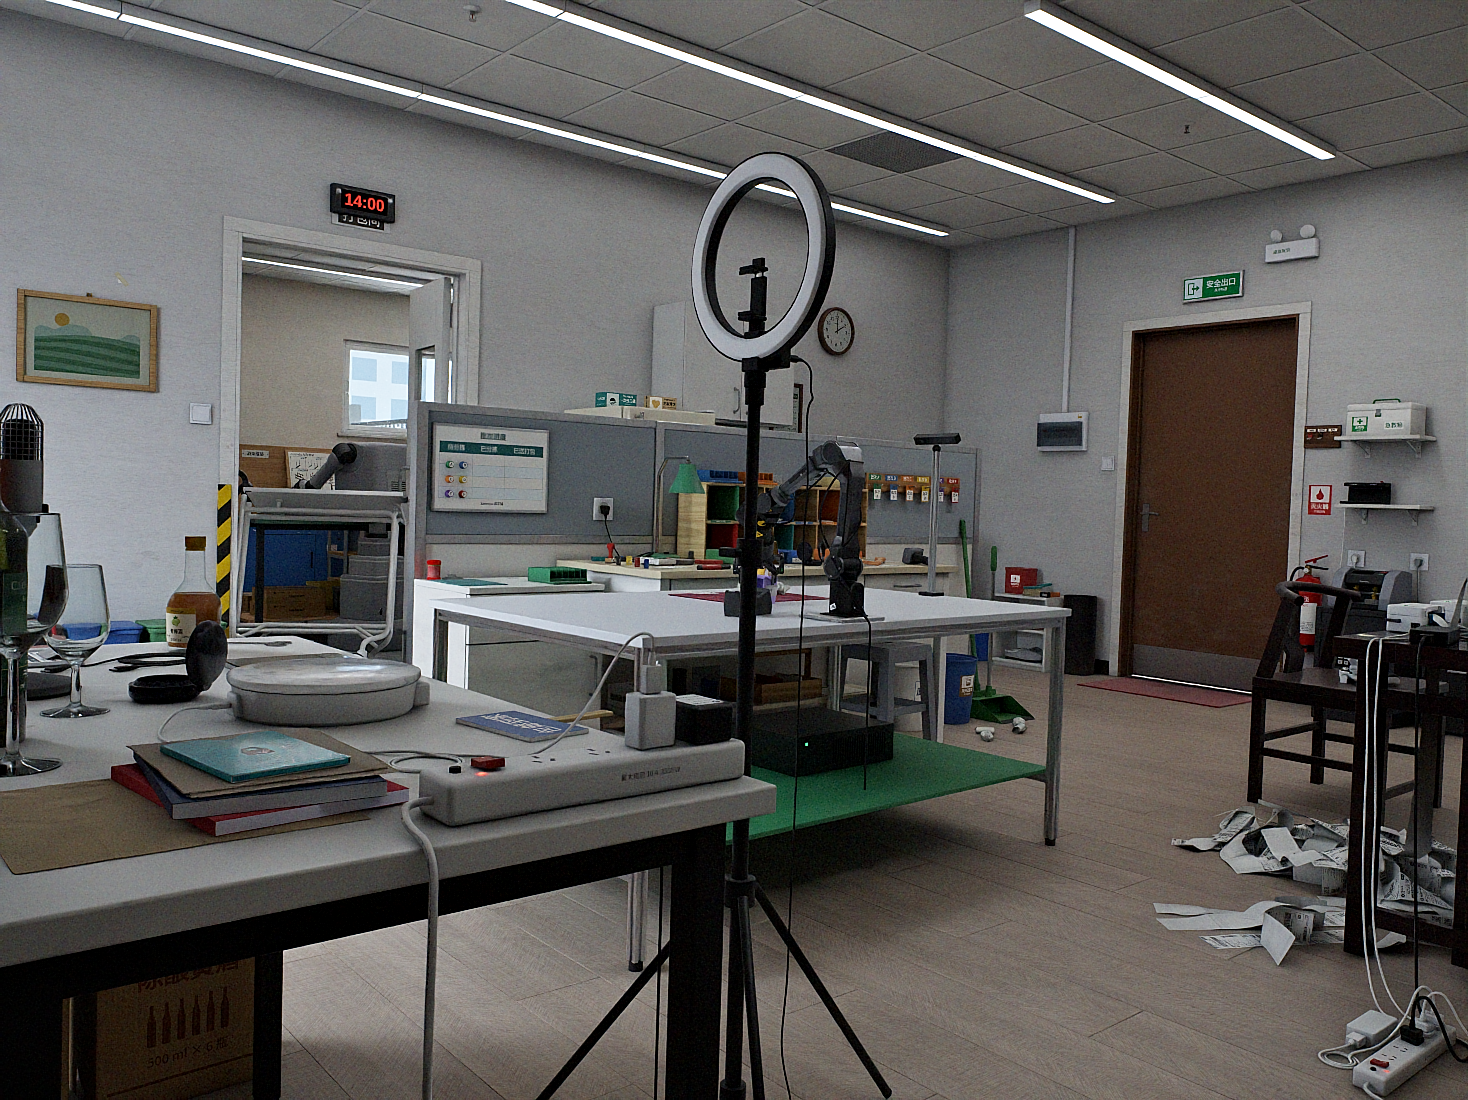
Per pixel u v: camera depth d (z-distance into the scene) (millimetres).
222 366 5024
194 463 4980
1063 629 3428
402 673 1262
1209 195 6538
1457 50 4430
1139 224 6972
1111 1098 1968
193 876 720
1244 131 5436
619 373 6362
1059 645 3417
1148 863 3301
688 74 4930
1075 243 7311
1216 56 4560
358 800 873
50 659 1554
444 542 3970
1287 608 3979
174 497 4935
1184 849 3451
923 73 4835
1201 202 6671
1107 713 5754
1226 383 6650
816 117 5427
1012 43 4496
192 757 889
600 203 6233
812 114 5387
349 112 5340
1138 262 6977
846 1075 2019
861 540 5061
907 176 6336
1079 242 7290
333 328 10362
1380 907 2635
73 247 4651
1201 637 6763
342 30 4573
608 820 889
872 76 4887
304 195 5226
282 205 5166
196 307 4956
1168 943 2689
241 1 4329
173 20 4470
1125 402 7028
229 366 5042
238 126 5032
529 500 4163
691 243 6638
